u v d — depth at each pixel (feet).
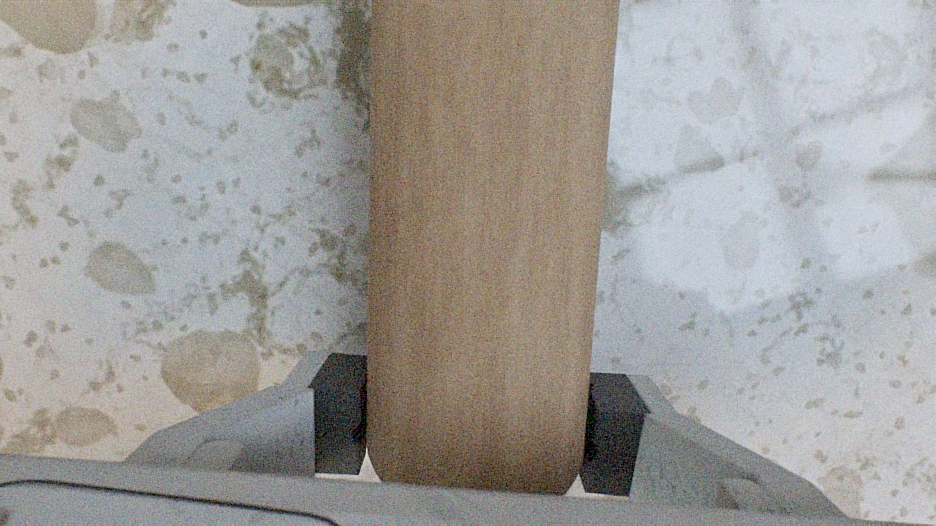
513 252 0.213
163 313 0.353
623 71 0.335
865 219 0.352
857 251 0.355
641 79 0.336
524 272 0.216
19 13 0.323
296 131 0.337
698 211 0.349
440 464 0.230
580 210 0.226
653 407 0.271
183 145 0.337
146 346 0.357
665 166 0.344
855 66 0.337
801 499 0.199
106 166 0.338
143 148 0.336
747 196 0.348
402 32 0.216
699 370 0.366
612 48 0.232
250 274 0.350
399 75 0.219
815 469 0.380
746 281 0.357
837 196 0.349
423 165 0.215
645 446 0.266
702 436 0.244
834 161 0.346
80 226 0.343
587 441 0.290
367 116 0.336
